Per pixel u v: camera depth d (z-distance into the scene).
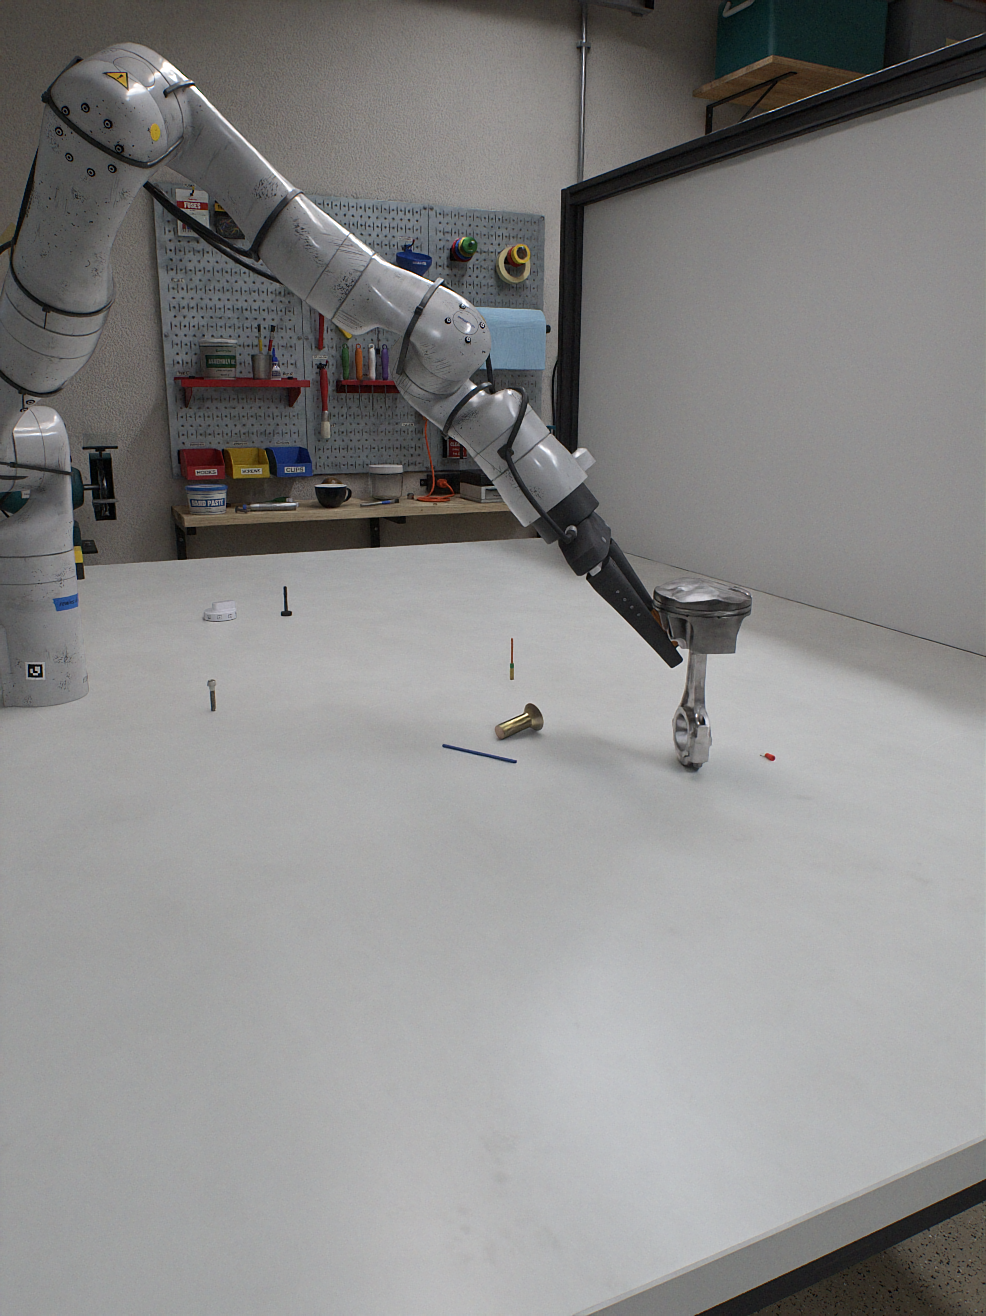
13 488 1.033
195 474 2.703
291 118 2.729
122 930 0.636
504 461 0.851
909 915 0.662
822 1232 0.424
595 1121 0.472
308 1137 0.460
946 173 1.296
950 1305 1.345
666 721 1.053
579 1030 0.541
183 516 2.611
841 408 1.520
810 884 0.704
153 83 0.731
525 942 0.628
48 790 0.857
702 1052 0.523
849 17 2.977
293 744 0.975
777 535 1.690
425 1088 0.494
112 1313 0.368
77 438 2.701
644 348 2.002
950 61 1.234
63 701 1.093
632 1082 0.500
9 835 0.769
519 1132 0.465
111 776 0.890
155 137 0.732
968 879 0.711
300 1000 0.565
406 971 0.595
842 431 1.524
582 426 2.269
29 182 0.818
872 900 0.682
